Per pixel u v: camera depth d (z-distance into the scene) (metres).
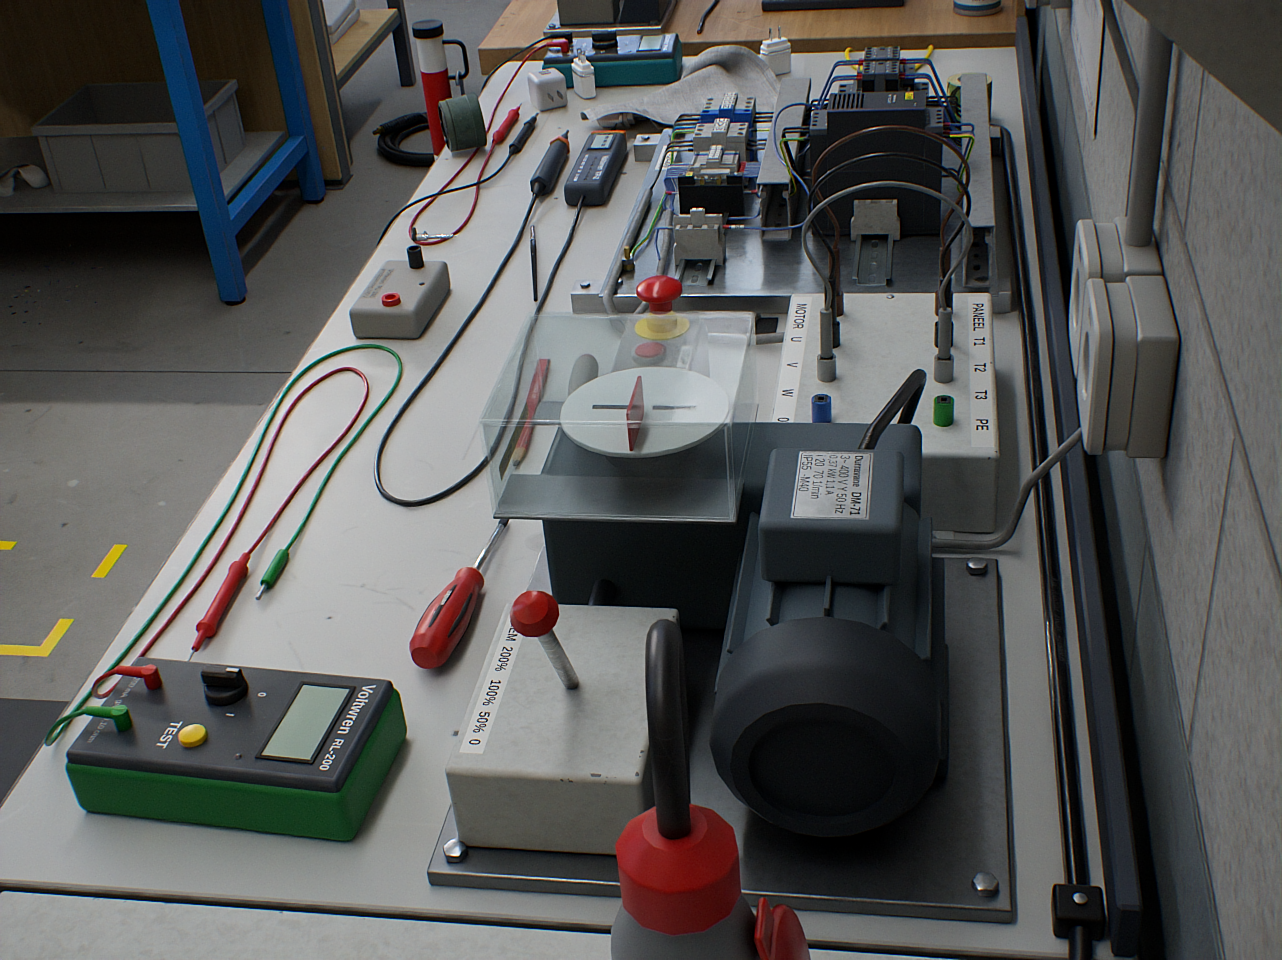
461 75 2.353
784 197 1.562
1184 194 0.887
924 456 1.158
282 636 1.155
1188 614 0.842
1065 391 1.269
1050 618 1.079
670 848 0.574
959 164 1.704
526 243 1.689
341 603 1.183
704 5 2.331
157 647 1.157
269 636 1.157
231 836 0.990
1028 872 0.912
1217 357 0.775
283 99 4.030
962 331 1.303
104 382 3.452
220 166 3.852
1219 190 0.780
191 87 3.432
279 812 0.971
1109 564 1.192
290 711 1.006
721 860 0.577
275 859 0.970
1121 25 1.201
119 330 3.658
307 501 1.303
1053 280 1.430
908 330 1.312
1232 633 0.723
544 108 2.012
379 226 4.029
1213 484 0.778
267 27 3.929
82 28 4.107
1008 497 1.224
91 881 0.968
